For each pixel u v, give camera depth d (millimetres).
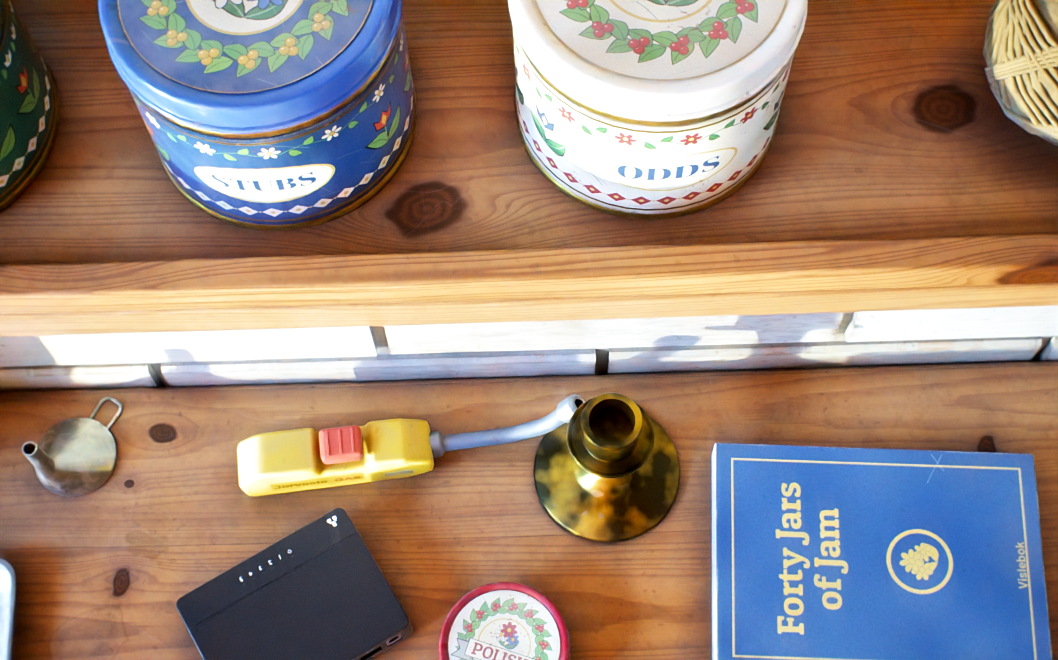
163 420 869
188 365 862
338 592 803
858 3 512
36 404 874
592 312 476
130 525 844
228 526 843
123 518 845
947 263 455
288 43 422
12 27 454
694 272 455
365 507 847
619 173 455
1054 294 474
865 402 869
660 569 830
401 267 457
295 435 829
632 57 419
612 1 427
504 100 498
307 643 792
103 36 510
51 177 488
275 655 789
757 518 820
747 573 808
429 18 511
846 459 834
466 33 509
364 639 792
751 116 441
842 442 859
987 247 458
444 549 836
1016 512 820
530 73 442
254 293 457
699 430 863
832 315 816
